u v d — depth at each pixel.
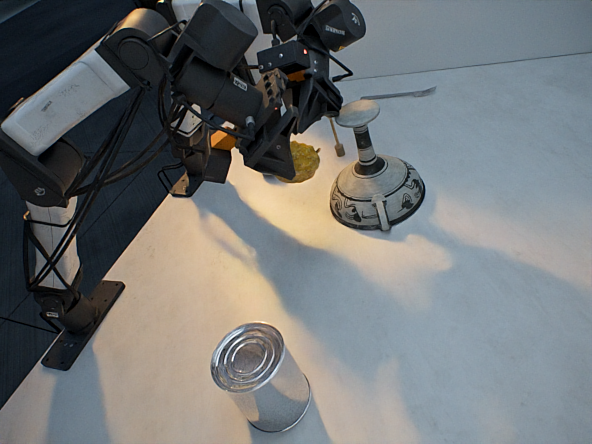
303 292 0.791
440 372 0.616
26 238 0.707
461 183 0.864
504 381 0.582
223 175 0.641
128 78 0.535
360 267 0.792
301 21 0.768
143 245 1.039
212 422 0.667
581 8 0.986
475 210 0.805
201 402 0.697
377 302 0.729
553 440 0.519
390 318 0.700
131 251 1.037
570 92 0.959
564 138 0.866
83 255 2.708
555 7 1.002
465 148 0.934
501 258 0.716
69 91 0.555
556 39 1.046
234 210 1.028
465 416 0.566
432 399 0.593
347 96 1.245
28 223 0.688
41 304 0.801
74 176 0.671
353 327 0.709
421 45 1.166
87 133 4.100
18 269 2.820
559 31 1.033
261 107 0.586
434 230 0.801
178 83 0.544
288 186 1.030
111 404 0.746
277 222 0.950
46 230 0.707
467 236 0.768
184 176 1.186
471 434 0.549
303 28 0.723
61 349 0.861
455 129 0.990
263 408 0.580
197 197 1.114
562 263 0.677
